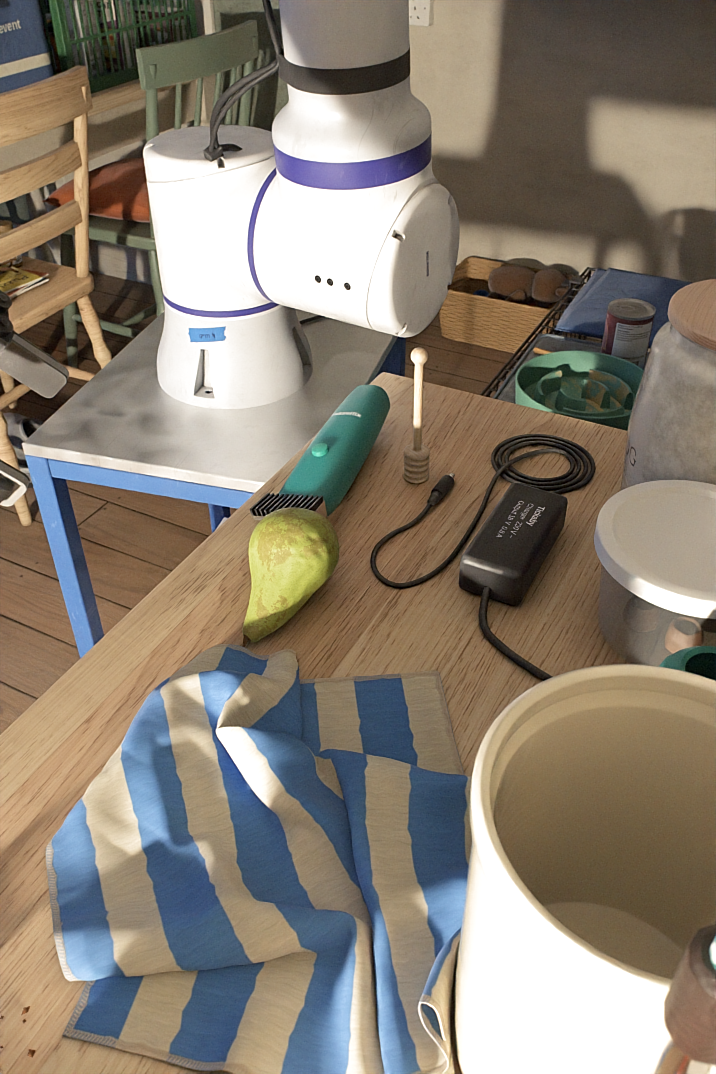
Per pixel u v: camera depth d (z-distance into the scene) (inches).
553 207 106.73
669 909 15.71
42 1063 14.88
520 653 22.20
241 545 25.58
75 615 47.69
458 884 16.56
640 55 93.81
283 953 15.87
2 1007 15.60
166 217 39.53
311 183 34.11
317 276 36.72
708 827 14.11
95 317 83.94
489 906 11.43
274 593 22.23
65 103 69.21
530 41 97.98
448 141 108.25
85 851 17.80
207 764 19.30
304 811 17.63
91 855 17.77
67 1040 15.17
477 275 114.25
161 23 91.50
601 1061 10.92
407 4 31.95
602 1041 10.66
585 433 30.16
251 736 18.51
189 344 42.77
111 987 15.79
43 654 68.83
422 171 34.88
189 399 43.81
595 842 15.48
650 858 15.33
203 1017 15.37
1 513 82.96
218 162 37.98
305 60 32.00
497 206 109.84
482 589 23.55
